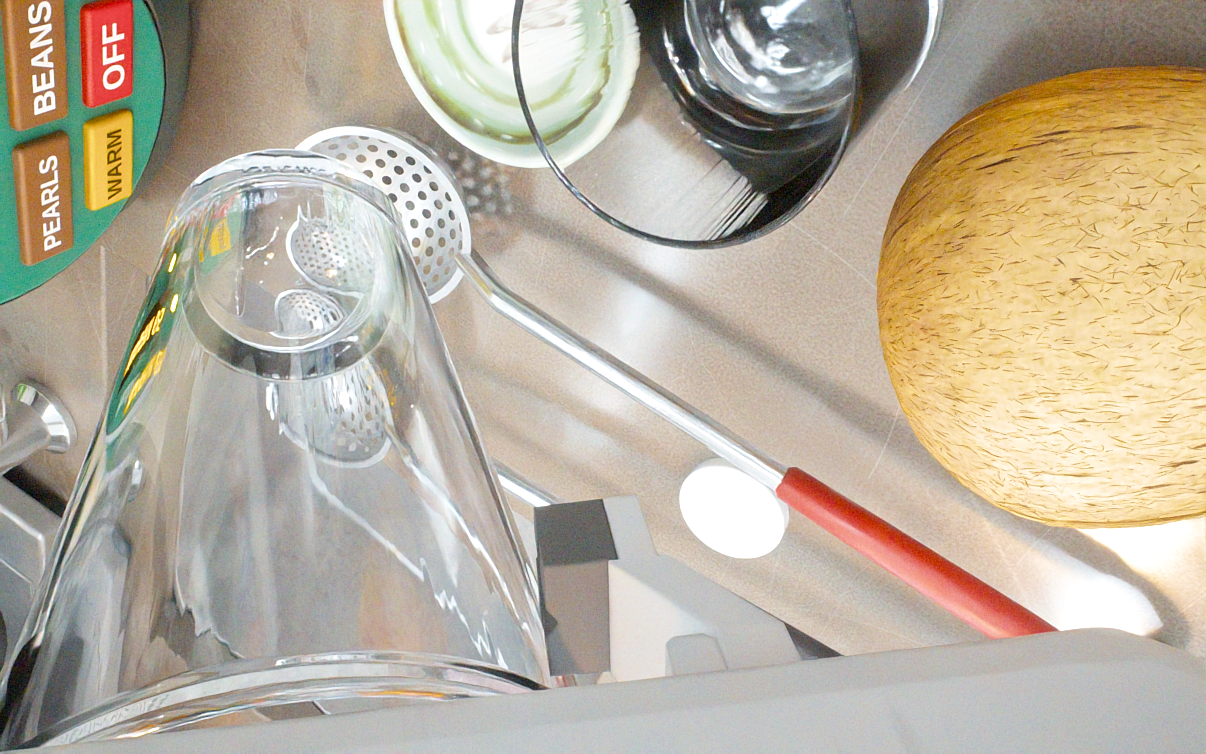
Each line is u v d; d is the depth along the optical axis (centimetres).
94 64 33.7
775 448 38.1
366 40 38.0
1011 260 21.0
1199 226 19.7
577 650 13.3
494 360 42.7
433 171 35.9
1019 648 9.9
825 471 37.6
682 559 43.1
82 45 33.3
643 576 12.4
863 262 33.0
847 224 32.6
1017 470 22.4
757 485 38.4
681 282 36.6
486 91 35.3
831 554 39.3
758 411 37.7
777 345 36.0
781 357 36.1
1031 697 9.2
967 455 23.3
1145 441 20.8
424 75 35.1
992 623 32.8
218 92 42.9
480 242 40.1
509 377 42.8
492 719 9.1
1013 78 28.4
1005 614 32.7
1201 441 20.5
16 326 59.3
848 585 39.6
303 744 8.9
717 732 8.9
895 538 33.5
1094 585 34.6
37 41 31.4
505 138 35.0
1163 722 8.8
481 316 41.9
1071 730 8.8
